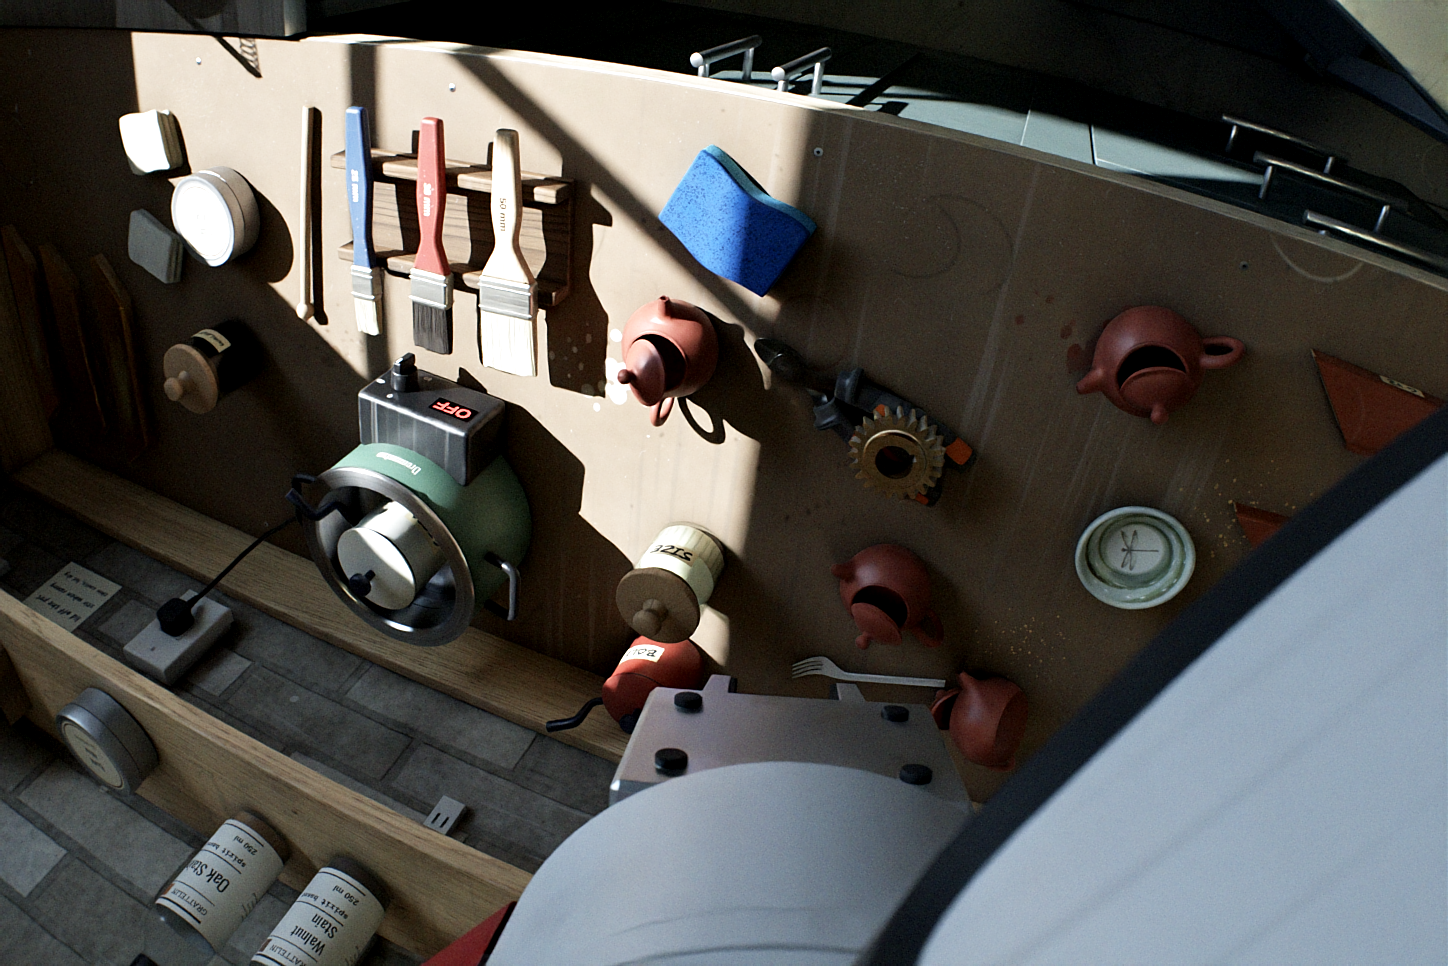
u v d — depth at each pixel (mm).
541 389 840
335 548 889
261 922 732
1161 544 694
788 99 648
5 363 1097
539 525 927
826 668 887
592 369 809
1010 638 800
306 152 784
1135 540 700
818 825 106
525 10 1195
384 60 722
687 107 661
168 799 766
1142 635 751
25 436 1162
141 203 905
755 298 722
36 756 821
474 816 865
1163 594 702
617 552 908
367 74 734
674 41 1104
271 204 841
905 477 704
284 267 876
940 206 635
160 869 753
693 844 104
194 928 647
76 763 826
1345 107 1188
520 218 710
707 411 791
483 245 771
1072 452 693
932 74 1128
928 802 120
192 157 847
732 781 120
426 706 970
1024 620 785
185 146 843
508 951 101
